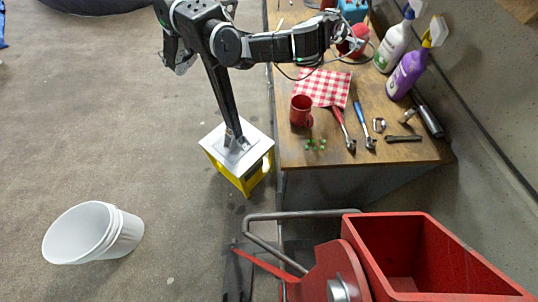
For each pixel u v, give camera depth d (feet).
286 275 1.683
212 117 6.428
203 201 5.098
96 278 4.386
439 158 2.349
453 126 2.386
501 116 1.953
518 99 1.840
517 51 1.845
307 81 3.005
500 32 1.957
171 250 4.580
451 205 2.478
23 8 9.403
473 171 2.208
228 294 3.633
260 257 4.468
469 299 0.362
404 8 2.562
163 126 6.283
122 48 8.179
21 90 7.065
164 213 4.978
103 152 5.862
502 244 2.031
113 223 3.869
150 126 6.290
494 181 2.036
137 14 9.347
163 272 4.385
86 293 4.275
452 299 0.361
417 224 0.567
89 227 4.437
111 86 7.157
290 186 3.032
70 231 4.100
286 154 2.408
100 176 5.501
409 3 2.504
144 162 5.678
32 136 6.167
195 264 4.435
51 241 3.784
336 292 0.492
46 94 6.979
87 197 5.229
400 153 2.388
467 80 2.224
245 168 3.846
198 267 4.407
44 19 9.053
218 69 2.493
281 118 2.678
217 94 2.895
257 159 3.941
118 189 5.309
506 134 1.925
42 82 7.251
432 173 2.701
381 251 0.595
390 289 0.374
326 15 1.853
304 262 4.410
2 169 5.669
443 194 2.568
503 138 1.947
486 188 2.106
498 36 1.970
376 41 3.423
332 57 3.262
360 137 2.507
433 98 2.627
